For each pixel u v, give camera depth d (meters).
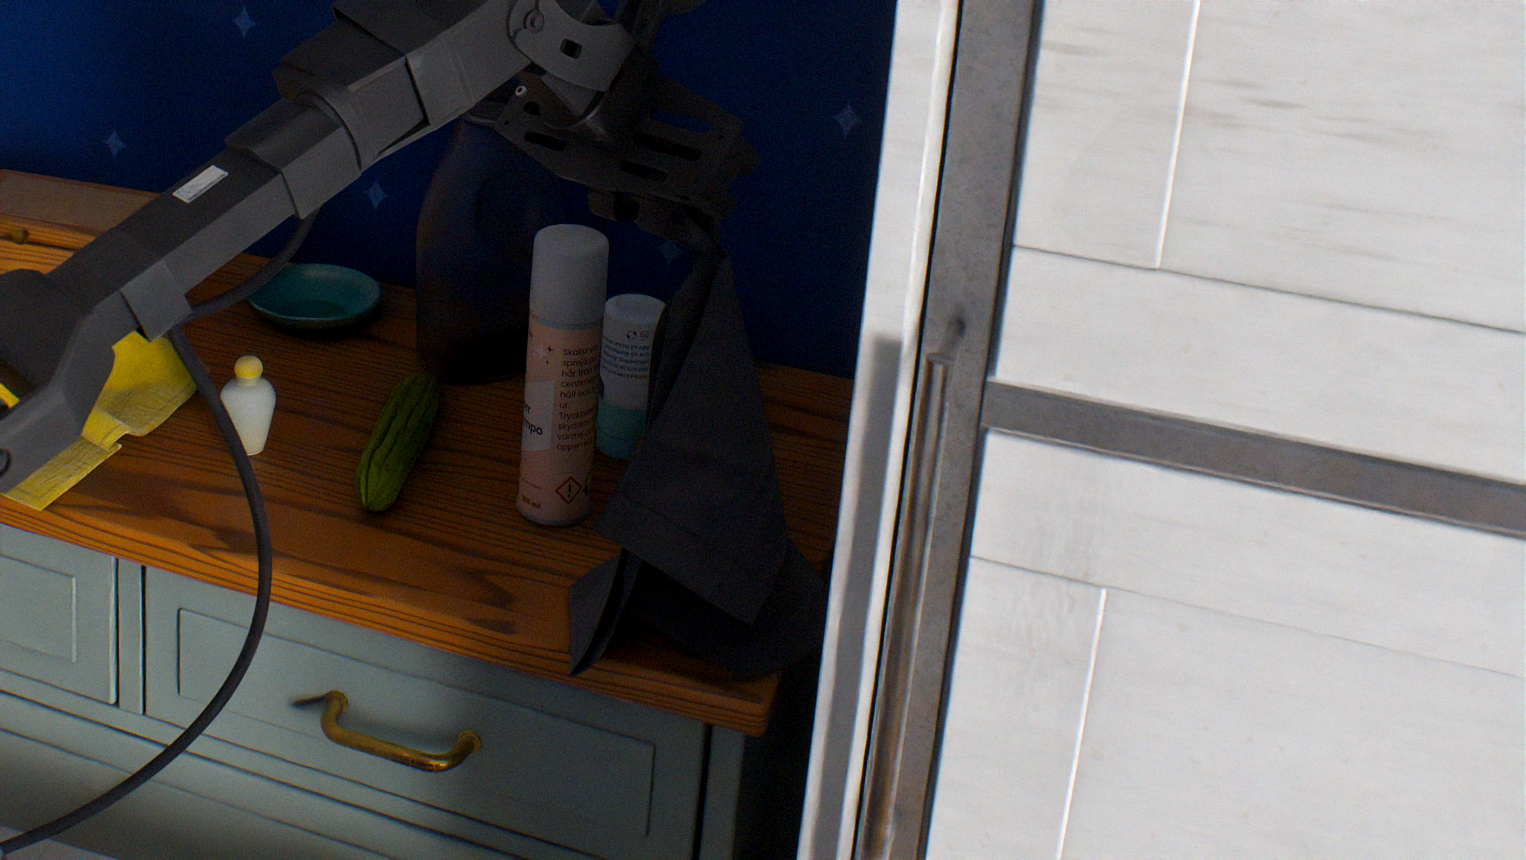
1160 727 0.755
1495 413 0.674
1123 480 0.733
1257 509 0.715
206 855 1.160
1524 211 0.661
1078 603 0.751
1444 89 0.663
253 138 0.755
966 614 0.771
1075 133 0.711
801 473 1.229
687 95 0.864
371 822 1.108
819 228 1.388
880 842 0.721
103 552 1.120
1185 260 0.712
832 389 1.360
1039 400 0.738
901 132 0.679
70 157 1.635
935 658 0.778
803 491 1.205
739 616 0.979
